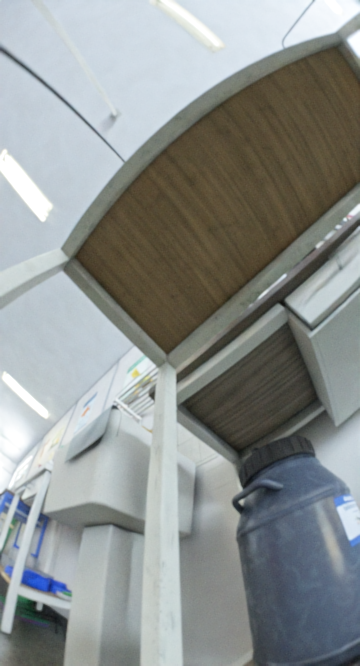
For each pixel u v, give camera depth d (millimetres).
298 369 548
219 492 718
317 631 80
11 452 4594
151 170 313
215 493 726
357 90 183
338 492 240
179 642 86
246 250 387
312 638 75
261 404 603
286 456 354
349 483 408
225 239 377
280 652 82
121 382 2382
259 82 224
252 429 659
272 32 938
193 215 355
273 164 307
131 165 284
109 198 307
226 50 1185
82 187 1962
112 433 613
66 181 1898
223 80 211
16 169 1694
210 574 481
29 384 3279
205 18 910
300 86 215
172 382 427
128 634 265
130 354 2846
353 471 420
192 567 536
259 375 548
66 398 3433
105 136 1706
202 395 570
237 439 680
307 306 371
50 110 1409
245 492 320
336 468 470
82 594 348
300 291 414
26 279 228
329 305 328
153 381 1357
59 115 1472
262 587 184
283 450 363
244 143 290
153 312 441
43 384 3277
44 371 3141
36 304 2585
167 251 385
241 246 384
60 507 515
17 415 3721
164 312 442
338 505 219
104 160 1844
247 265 401
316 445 572
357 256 328
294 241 373
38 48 829
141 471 610
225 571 463
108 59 1185
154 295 424
